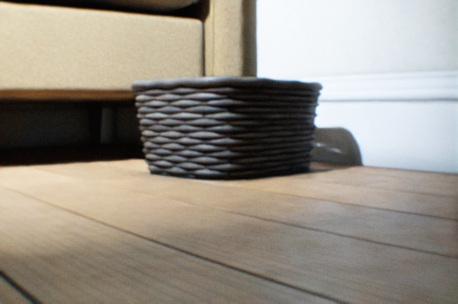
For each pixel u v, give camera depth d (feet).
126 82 3.634
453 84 3.064
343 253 1.351
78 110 5.894
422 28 3.242
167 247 1.421
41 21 3.261
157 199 2.212
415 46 3.289
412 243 1.438
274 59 4.245
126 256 1.326
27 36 3.215
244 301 1.008
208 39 4.014
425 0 3.211
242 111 2.771
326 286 1.093
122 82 3.616
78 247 1.407
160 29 3.762
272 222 1.747
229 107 2.754
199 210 1.966
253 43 4.420
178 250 1.411
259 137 2.873
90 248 1.399
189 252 1.376
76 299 1.006
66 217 1.813
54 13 3.307
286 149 3.061
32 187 2.544
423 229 1.609
